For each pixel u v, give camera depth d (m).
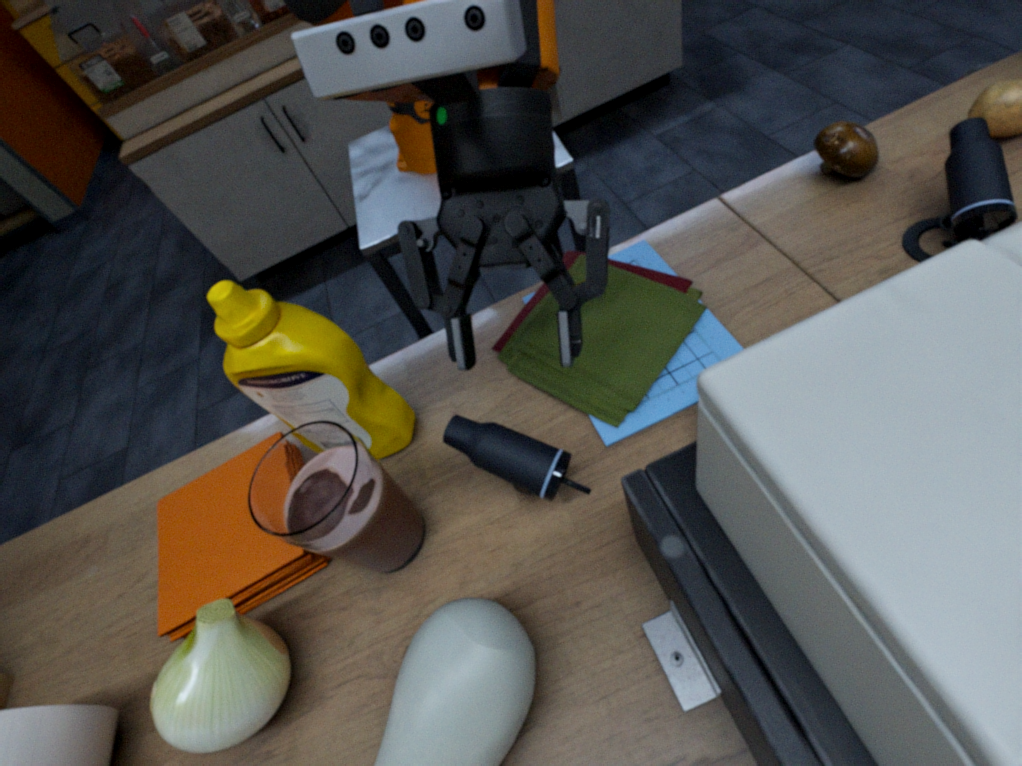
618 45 2.039
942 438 0.142
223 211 1.954
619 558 0.345
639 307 0.439
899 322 0.165
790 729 0.192
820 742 0.188
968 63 1.849
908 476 0.139
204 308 2.321
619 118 2.256
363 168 0.994
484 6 0.185
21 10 3.084
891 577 0.127
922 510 0.134
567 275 0.340
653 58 2.127
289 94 1.753
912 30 2.045
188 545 0.401
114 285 2.684
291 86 1.738
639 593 0.329
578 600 0.337
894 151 0.480
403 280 2.035
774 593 0.203
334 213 2.116
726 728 0.279
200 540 0.401
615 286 0.460
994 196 0.360
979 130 0.382
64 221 3.240
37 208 3.141
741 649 0.210
